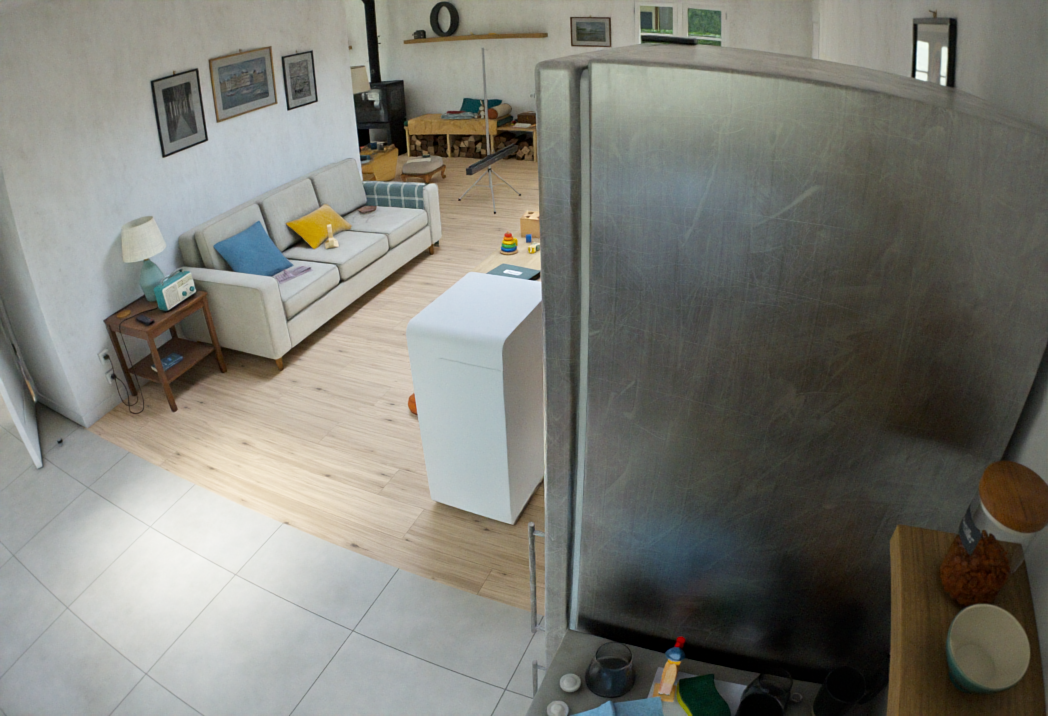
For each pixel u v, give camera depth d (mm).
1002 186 479
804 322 662
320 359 3769
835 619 860
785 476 773
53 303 2872
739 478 805
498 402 2190
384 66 8336
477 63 7809
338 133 4964
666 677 912
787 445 750
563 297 778
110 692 1767
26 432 2783
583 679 1004
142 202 3337
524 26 7288
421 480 2812
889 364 637
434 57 7985
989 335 560
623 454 865
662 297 723
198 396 3474
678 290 710
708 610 960
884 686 763
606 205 694
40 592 2133
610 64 606
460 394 2249
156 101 3200
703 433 794
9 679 1707
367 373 3607
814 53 5678
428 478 2578
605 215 700
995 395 587
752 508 821
